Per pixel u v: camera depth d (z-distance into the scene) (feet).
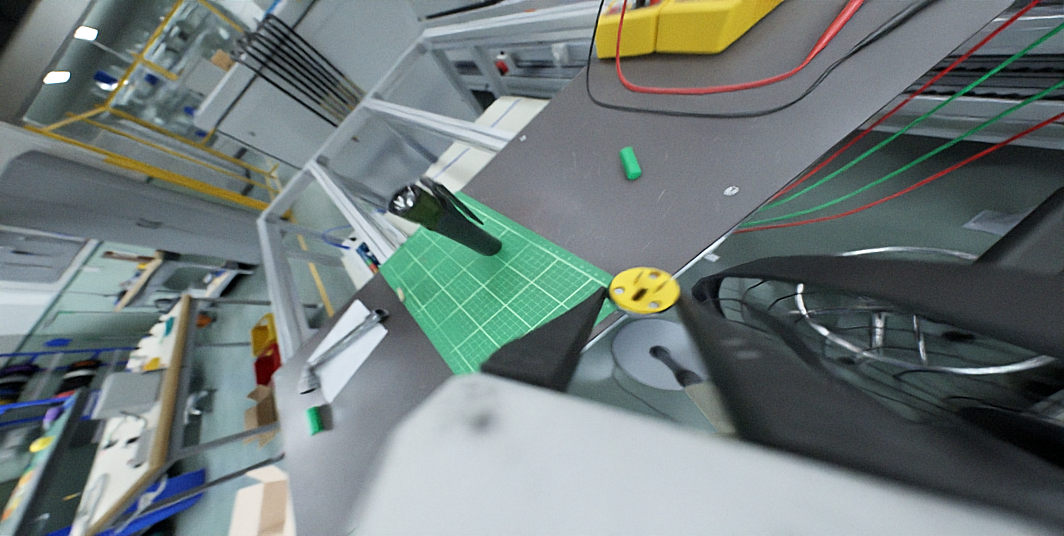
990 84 2.120
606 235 0.816
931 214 2.632
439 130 1.766
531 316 0.827
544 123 1.151
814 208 3.062
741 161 0.707
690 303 0.350
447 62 2.888
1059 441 0.421
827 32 0.692
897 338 2.449
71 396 8.232
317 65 2.756
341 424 1.067
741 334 0.240
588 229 0.854
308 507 0.989
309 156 3.360
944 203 2.618
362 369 1.129
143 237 8.749
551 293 0.823
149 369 4.218
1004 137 2.177
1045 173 2.391
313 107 3.027
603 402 3.395
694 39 0.859
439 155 4.449
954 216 2.556
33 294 9.056
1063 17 1.591
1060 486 0.218
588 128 1.016
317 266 8.843
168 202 8.476
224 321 11.174
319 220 10.246
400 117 2.144
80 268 9.271
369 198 4.279
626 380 3.363
